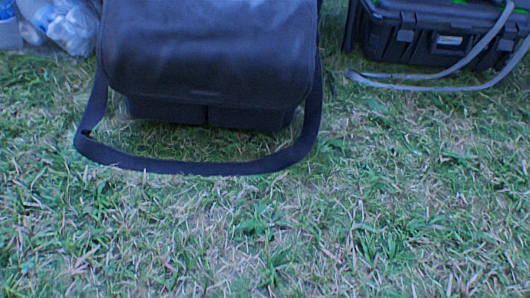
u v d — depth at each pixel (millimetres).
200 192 685
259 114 783
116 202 671
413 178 798
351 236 657
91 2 1222
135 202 662
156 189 682
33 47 1020
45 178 694
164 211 651
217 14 687
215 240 618
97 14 1205
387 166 817
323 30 1297
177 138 795
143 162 747
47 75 932
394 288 604
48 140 767
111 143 779
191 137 791
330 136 872
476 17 1064
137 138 797
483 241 672
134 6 685
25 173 684
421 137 886
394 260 642
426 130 930
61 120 813
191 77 710
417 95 1026
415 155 854
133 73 704
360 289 596
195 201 691
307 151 821
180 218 660
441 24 1057
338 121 919
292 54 700
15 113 816
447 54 1100
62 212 643
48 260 577
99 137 784
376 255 628
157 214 661
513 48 1128
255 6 699
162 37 682
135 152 767
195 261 587
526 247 693
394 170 810
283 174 735
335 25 1274
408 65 1164
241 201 685
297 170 778
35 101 825
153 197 688
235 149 806
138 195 687
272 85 717
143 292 556
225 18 688
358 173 791
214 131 842
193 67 693
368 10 1093
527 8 1090
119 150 767
